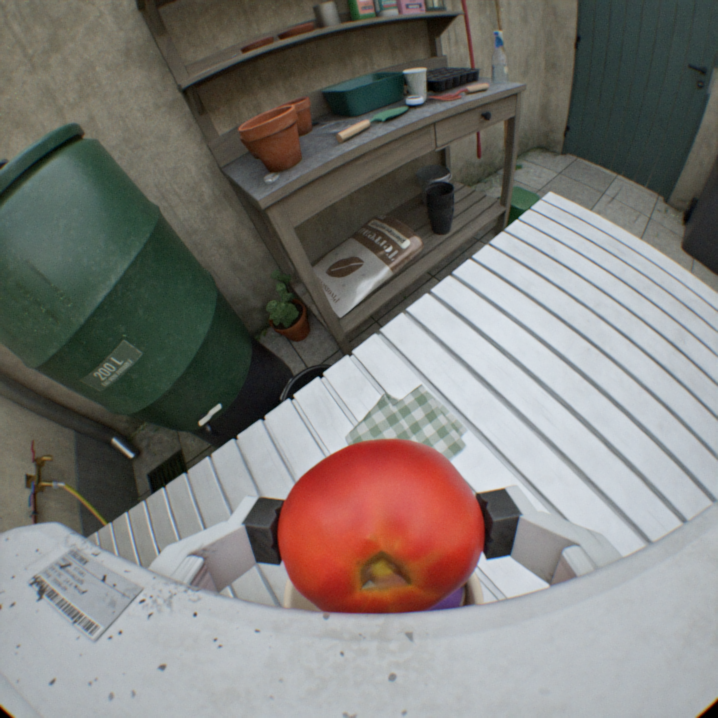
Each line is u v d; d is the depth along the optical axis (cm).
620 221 134.2
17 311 29.7
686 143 94.0
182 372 62.5
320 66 84.7
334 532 5.6
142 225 50.8
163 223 59.9
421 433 35.1
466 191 147.6
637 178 143.3
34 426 69.3
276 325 123.6
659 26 60.6
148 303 51.9
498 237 53.5
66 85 41.2
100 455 97.7
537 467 28.6
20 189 25.2
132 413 60.6
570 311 39.8
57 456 73.0
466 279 49.2
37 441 66.9
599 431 28.2
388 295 115.4
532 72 146.7
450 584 5.0
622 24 79.3
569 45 121.1
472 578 19.0
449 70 94.0
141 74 54.1
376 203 144.5
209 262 108.5
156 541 32.1
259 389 97.9
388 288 117.7
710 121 70.7
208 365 71.2
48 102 40.2
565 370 34.8
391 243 118.2
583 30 103.7
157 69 56.1
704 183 96.3
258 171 69.3
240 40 64.3
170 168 78.2
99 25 36.5
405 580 5.3
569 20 106.2
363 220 146.4
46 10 23.1
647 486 22.0
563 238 49.2
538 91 163.5
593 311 38.8
